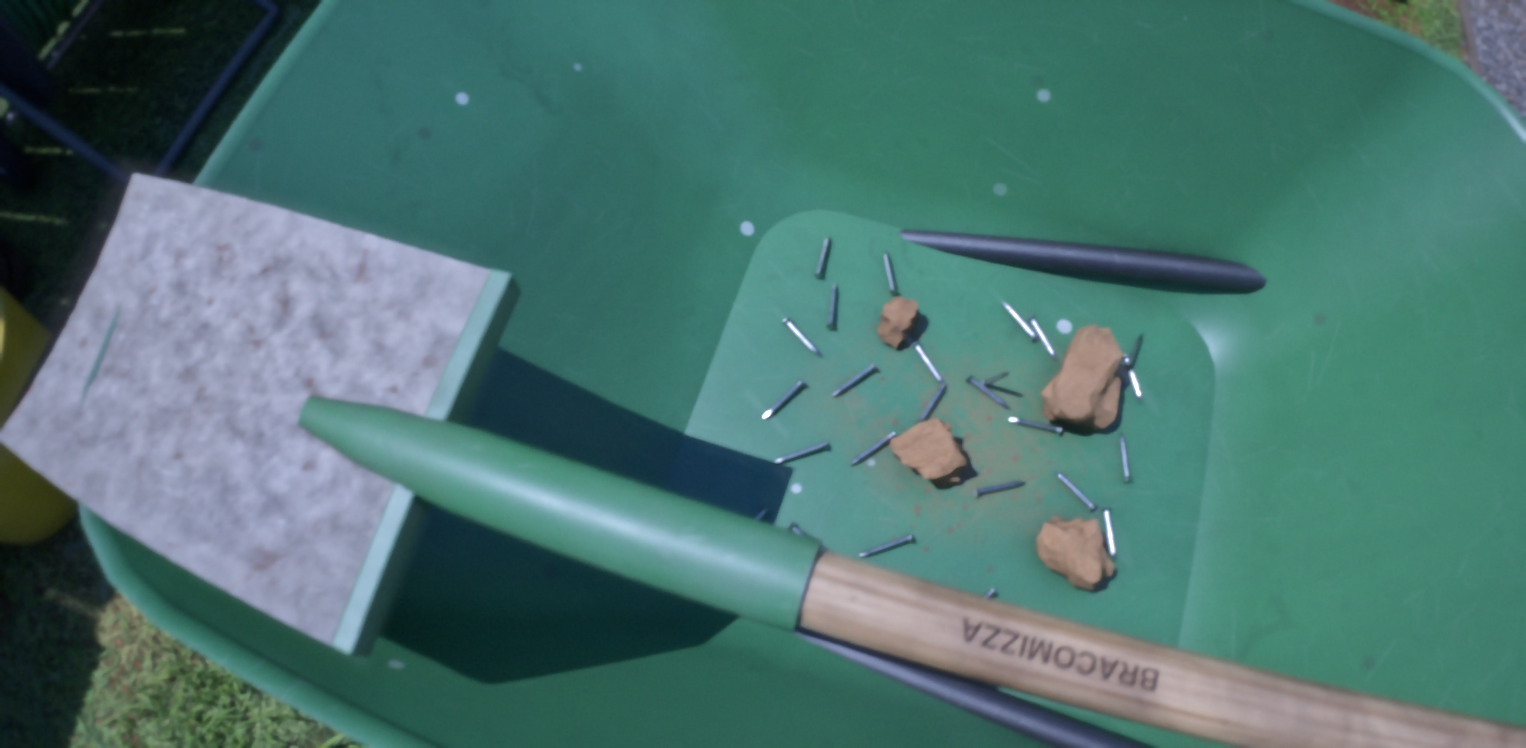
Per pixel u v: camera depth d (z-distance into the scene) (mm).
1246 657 519
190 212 423
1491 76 1225
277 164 473
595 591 550
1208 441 616
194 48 1290
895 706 519
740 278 680
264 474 375
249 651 339
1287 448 568
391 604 439
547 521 328
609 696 424
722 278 672
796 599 306
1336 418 539
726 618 567
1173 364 643
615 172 629
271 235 415
